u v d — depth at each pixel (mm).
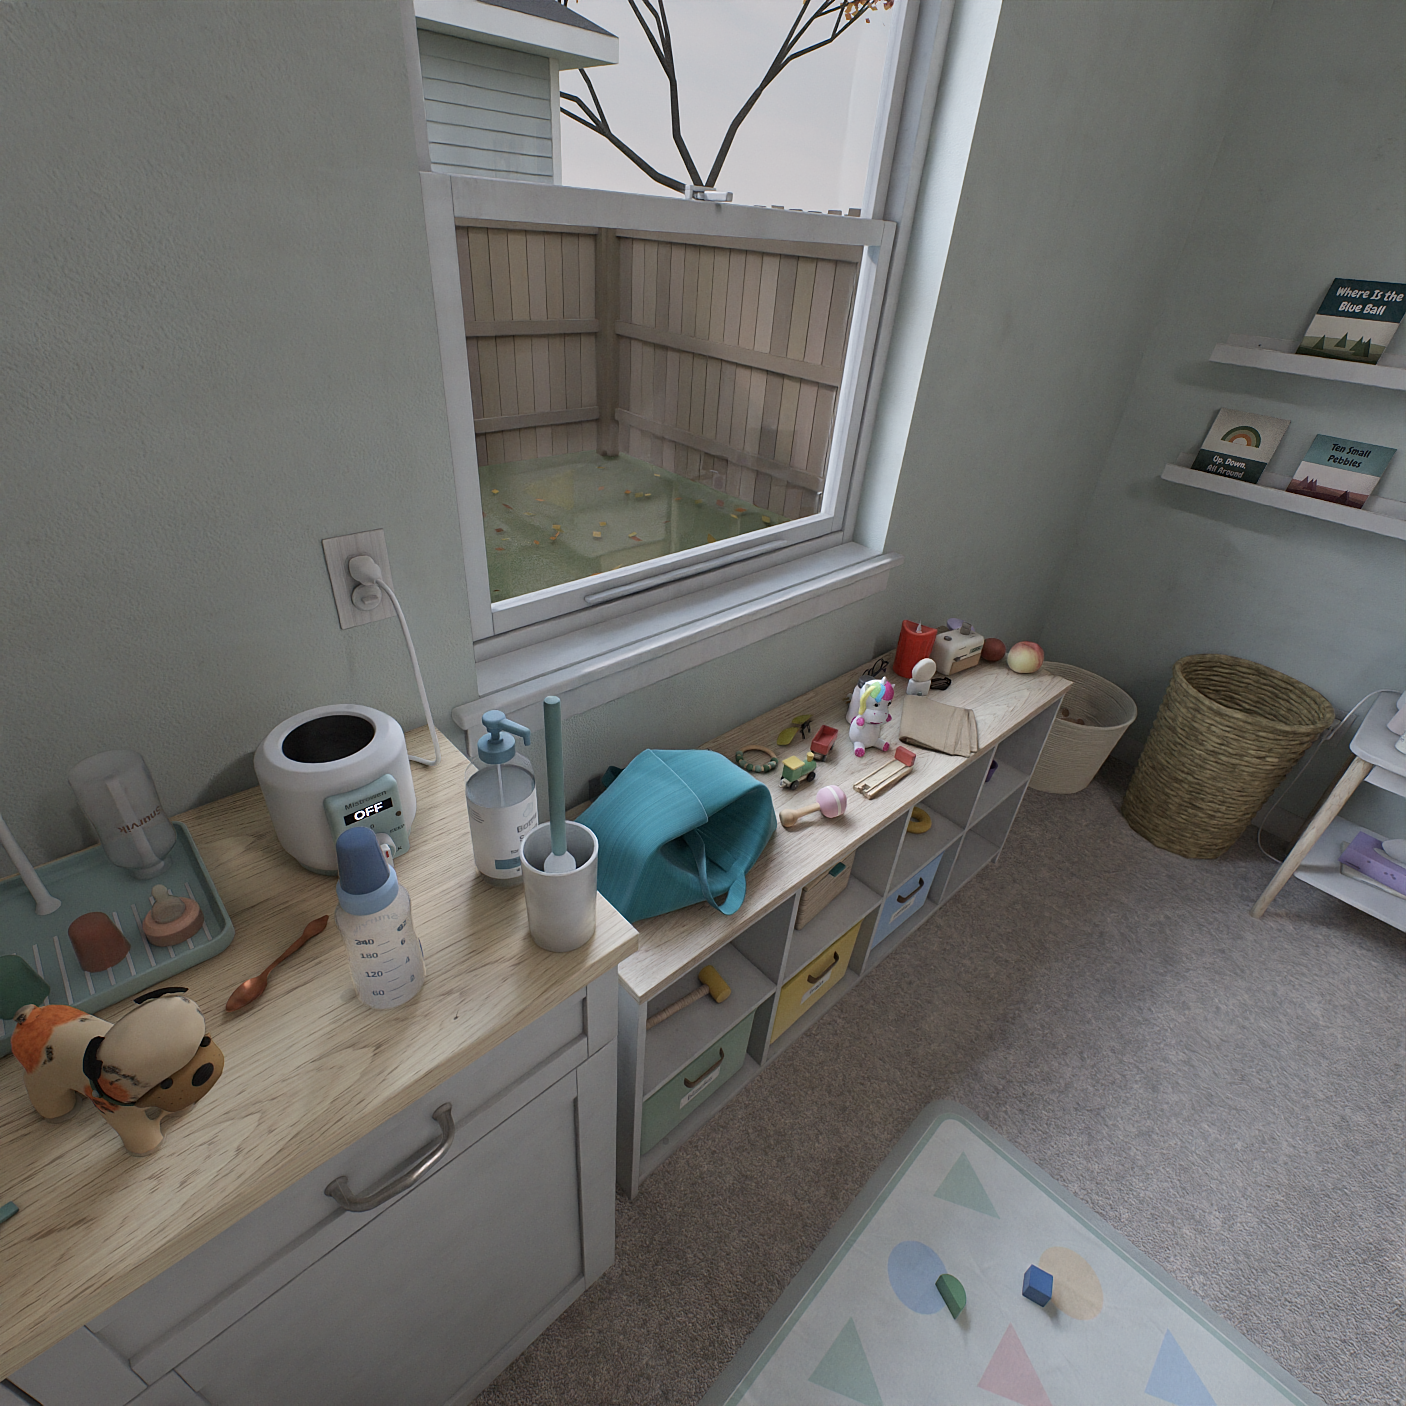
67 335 607
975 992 1754
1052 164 1437
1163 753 2135
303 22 620
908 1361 1162
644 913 1071
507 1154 799
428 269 769
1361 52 1675
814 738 1444
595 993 759
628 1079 1134
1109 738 2266
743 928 1118
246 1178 528
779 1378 1134
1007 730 1598
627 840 1066
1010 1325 1210
